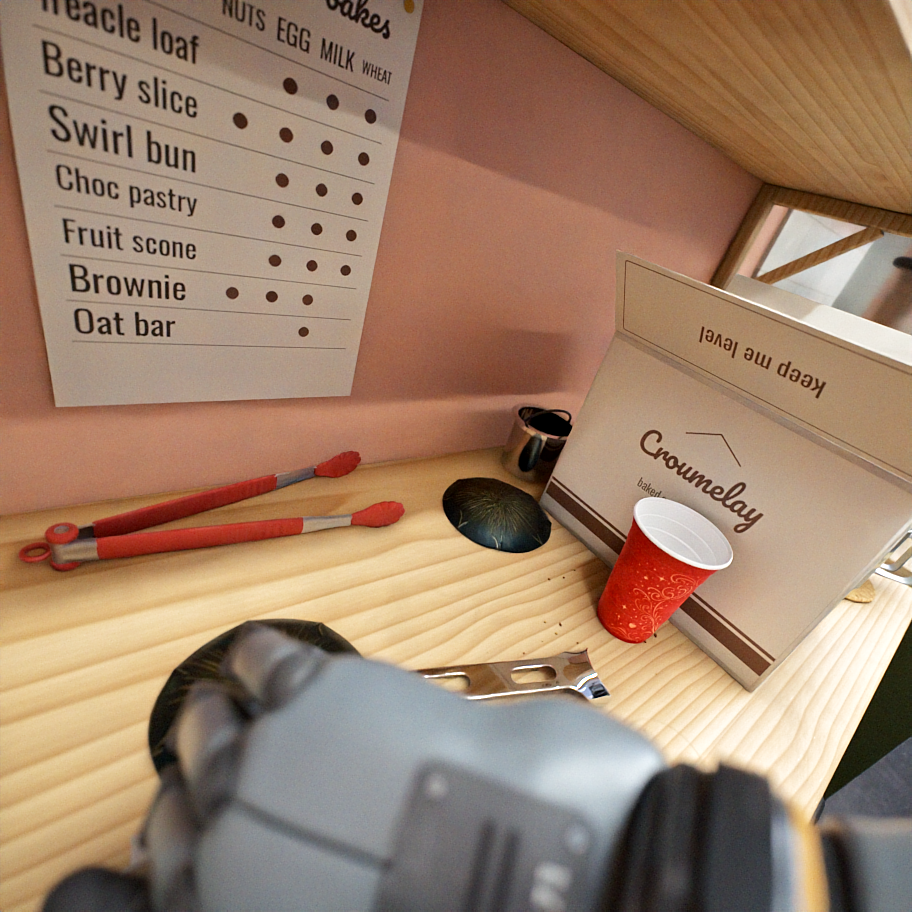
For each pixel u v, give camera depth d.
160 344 0.328
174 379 0.346
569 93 0.413
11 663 0.255
